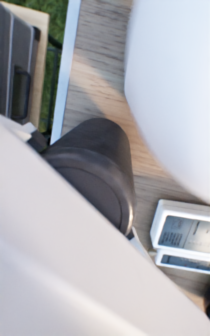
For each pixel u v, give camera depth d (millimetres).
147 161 236
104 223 66
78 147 91
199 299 329
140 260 73
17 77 398
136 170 243
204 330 83
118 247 63
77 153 86
